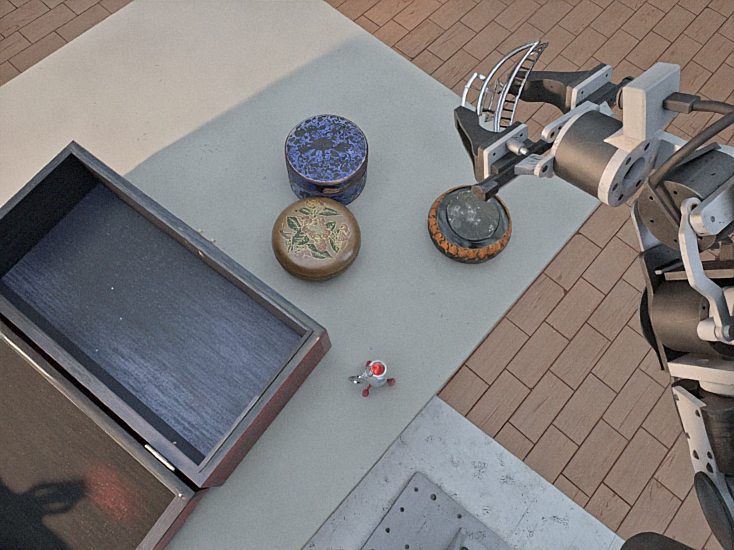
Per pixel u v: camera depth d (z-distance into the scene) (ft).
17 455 1.826
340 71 2.601
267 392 1.737
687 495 4.287
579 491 4.269
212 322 2.036
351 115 2.503
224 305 2.057
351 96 2.545
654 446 4.419
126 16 2.691
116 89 2.518
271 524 1.839
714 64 6.019
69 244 2.148
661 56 6.040
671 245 1.293
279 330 2.023
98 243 2.148
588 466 4.343
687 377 1.318
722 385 1.228
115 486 1.771
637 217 1.373
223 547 1.808
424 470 2.815
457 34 6.069
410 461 2.829
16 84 2.510
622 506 4.237
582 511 2.763
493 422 4.452
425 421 2.910
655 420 4.500
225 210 2.293
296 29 2.694
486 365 4.632
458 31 6.087
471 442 2.876
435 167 2.409
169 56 2.603
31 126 2.424
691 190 1.160
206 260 2.019
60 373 1.763
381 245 2.254
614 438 4.434
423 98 2.554
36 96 2.488
